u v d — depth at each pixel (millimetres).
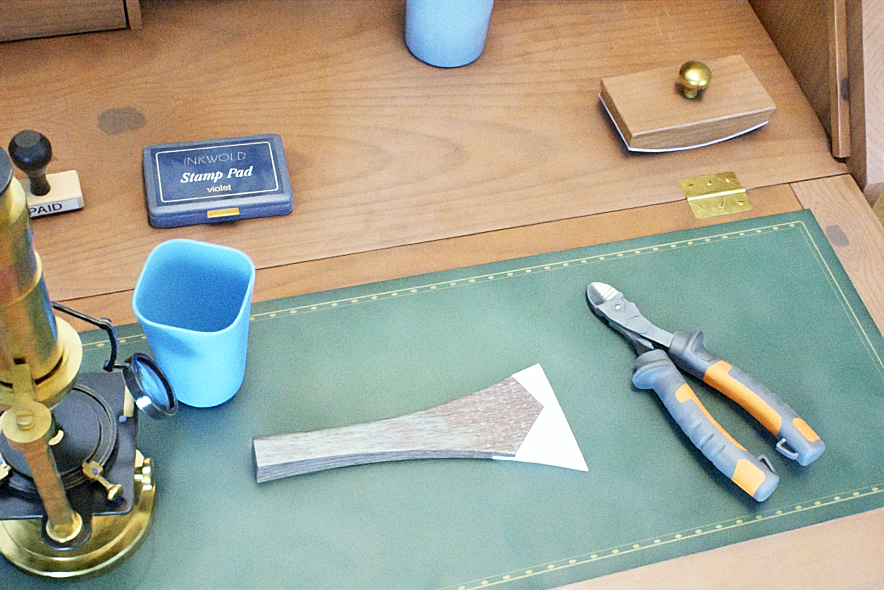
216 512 731
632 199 916
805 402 824
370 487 752
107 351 788
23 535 692
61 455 645
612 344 835
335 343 811
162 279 734
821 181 948
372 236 868
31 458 560
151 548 713
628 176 929
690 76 921
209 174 862
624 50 1012
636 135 914
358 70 964
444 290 846
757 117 953
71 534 624
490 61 987
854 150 950
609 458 782
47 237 836
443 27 938
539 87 975
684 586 737
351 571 719
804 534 766
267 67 955
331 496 745
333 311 826
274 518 733
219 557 715
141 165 883
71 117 903
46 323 558
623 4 1046
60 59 936
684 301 864
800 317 867
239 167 869
